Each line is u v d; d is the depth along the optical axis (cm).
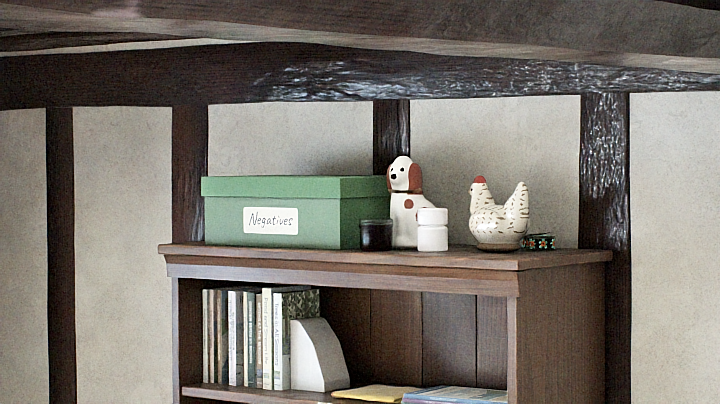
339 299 356.5
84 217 406.6
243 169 375.2
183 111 385.1
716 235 306.3
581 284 312.2
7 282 424.3
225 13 135.0
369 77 352.5
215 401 353.9
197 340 349.4
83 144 406.1
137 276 396.3
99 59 401.1
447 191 342.0
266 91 369.7
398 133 348.4
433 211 314.2
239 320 345.6
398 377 347.7
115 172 399.8
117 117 398.8
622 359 318.2
